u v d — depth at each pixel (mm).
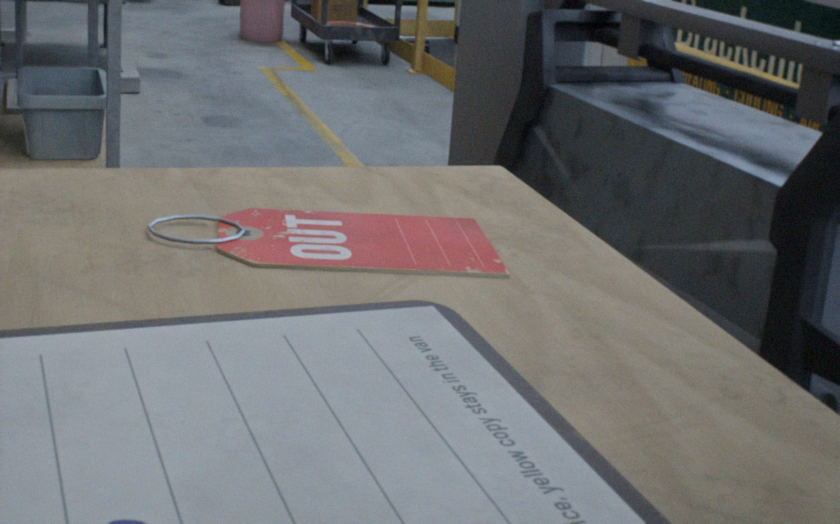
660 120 1370
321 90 5507
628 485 231
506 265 361
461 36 1775
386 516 212
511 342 304
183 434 235
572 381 284
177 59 6006
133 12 7437
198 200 403
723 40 1328
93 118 3110
